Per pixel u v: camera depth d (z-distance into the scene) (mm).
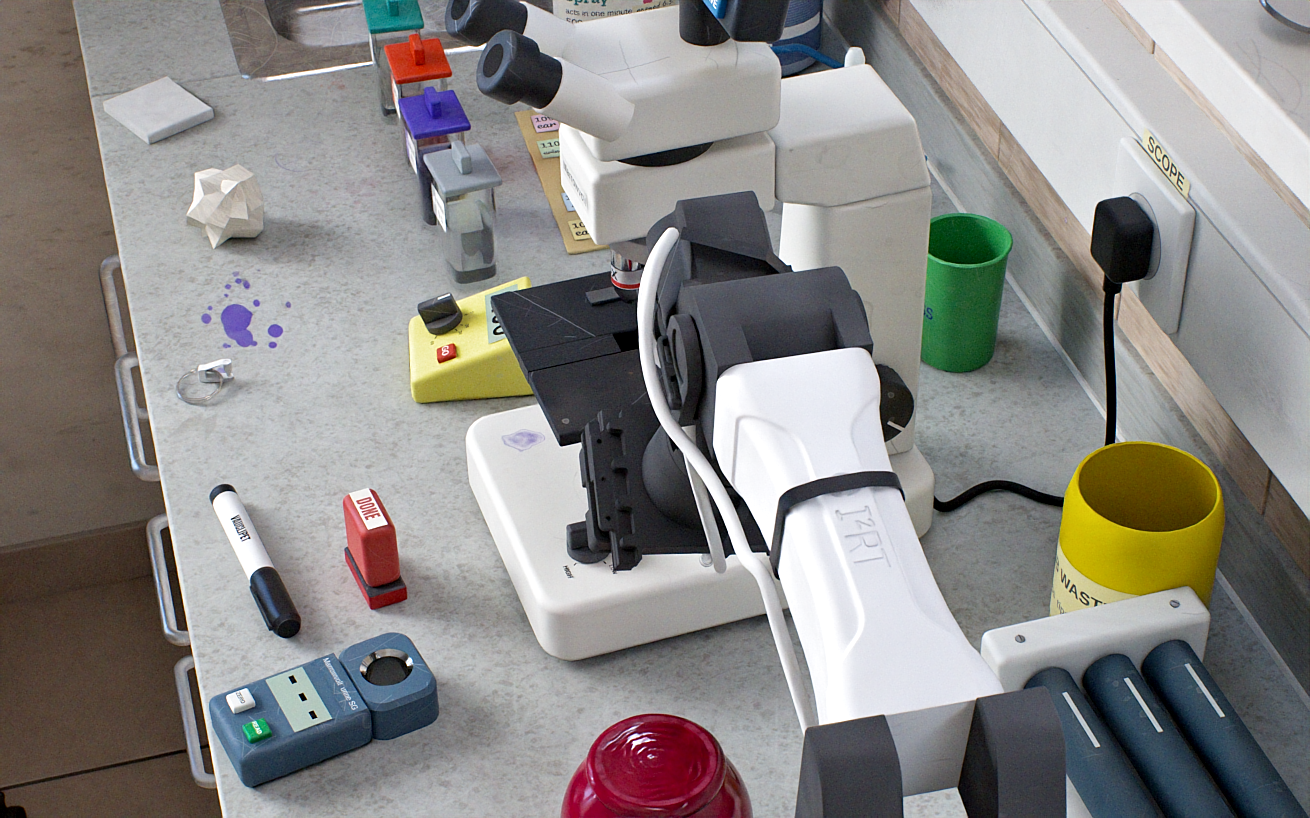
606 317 1360
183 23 1961
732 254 1046
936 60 1744
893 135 1275
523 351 1336
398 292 1652
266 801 1278
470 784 1285
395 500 1475
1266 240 1237
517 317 1361
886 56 1826
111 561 2733
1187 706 1215
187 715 1893
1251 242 1236
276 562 1430
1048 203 1584
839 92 1294
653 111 1206
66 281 2502
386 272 1671
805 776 837
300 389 1566
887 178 1292
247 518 1441
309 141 1811
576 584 1337
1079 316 1546
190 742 1869
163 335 1616
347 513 1386
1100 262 1341
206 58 1914
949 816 1262
